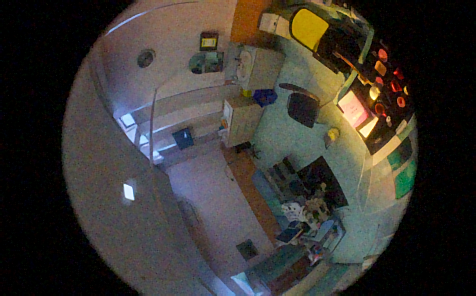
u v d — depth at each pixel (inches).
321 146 63.15
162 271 16.08
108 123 24.95
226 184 136.00
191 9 20.55
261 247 95.48
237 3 24.41
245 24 40.82
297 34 22.22
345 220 45.25
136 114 55.41
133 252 11.67
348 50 15.47
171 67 47.86
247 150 168.79
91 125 12.43
